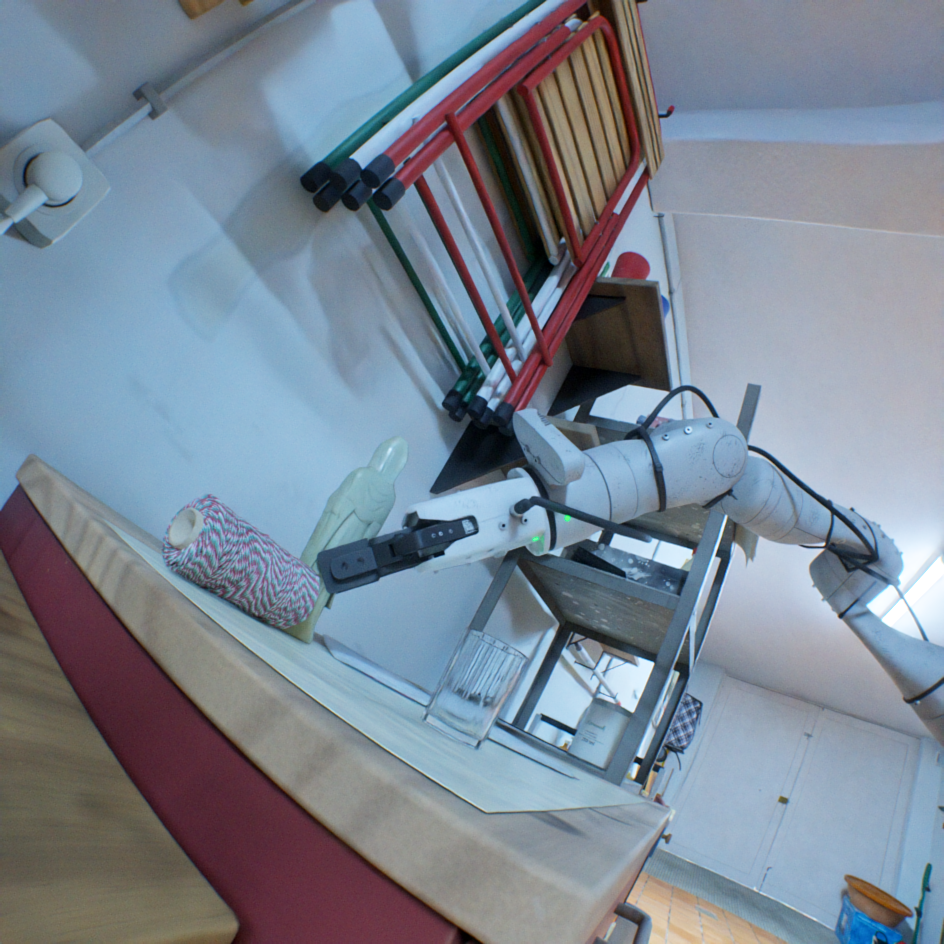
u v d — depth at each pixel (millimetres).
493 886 105
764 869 4661
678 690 1285
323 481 685
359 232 632
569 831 163
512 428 791
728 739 5662
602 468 427
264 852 135
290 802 142
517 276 700
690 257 1749
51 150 303
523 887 103
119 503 464
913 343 1479
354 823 125
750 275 1670
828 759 5028
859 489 2235
